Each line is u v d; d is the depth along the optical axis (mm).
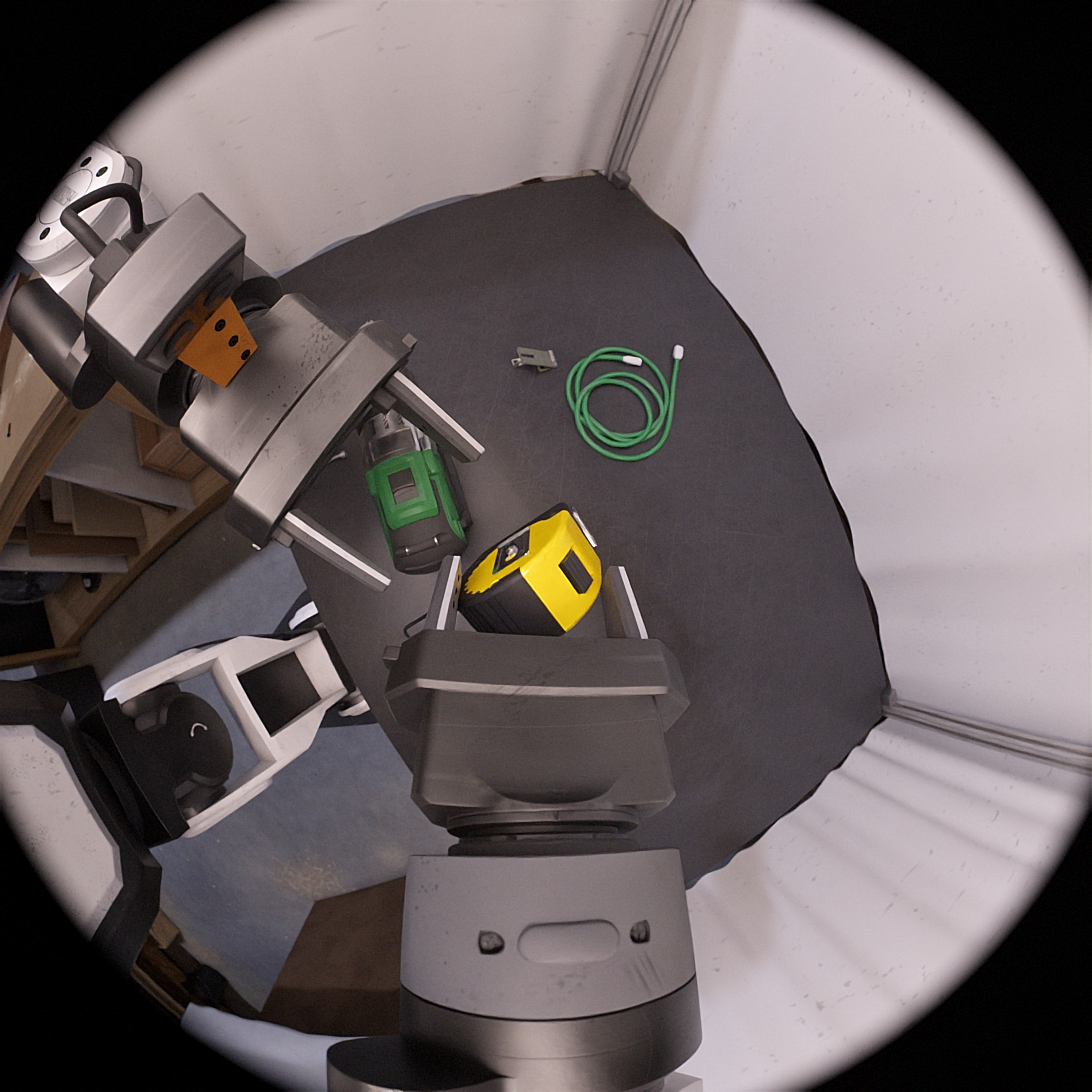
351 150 309
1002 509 260
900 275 260
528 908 60
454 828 96
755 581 519
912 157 139
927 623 441
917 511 406
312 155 288
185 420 109
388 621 450
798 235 353
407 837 1123
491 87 291
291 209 352
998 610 296
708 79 252
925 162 131
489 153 422
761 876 415
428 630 136
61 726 100
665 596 498
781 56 150
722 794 493
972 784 275
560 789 98
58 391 262
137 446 730
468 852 85
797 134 234
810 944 250
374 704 440
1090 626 135
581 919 58
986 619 320
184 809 206
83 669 868
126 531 844
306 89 181
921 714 450
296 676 460
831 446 522
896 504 441
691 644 499
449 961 52
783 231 369
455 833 104
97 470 548
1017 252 101
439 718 113
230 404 118
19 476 276
